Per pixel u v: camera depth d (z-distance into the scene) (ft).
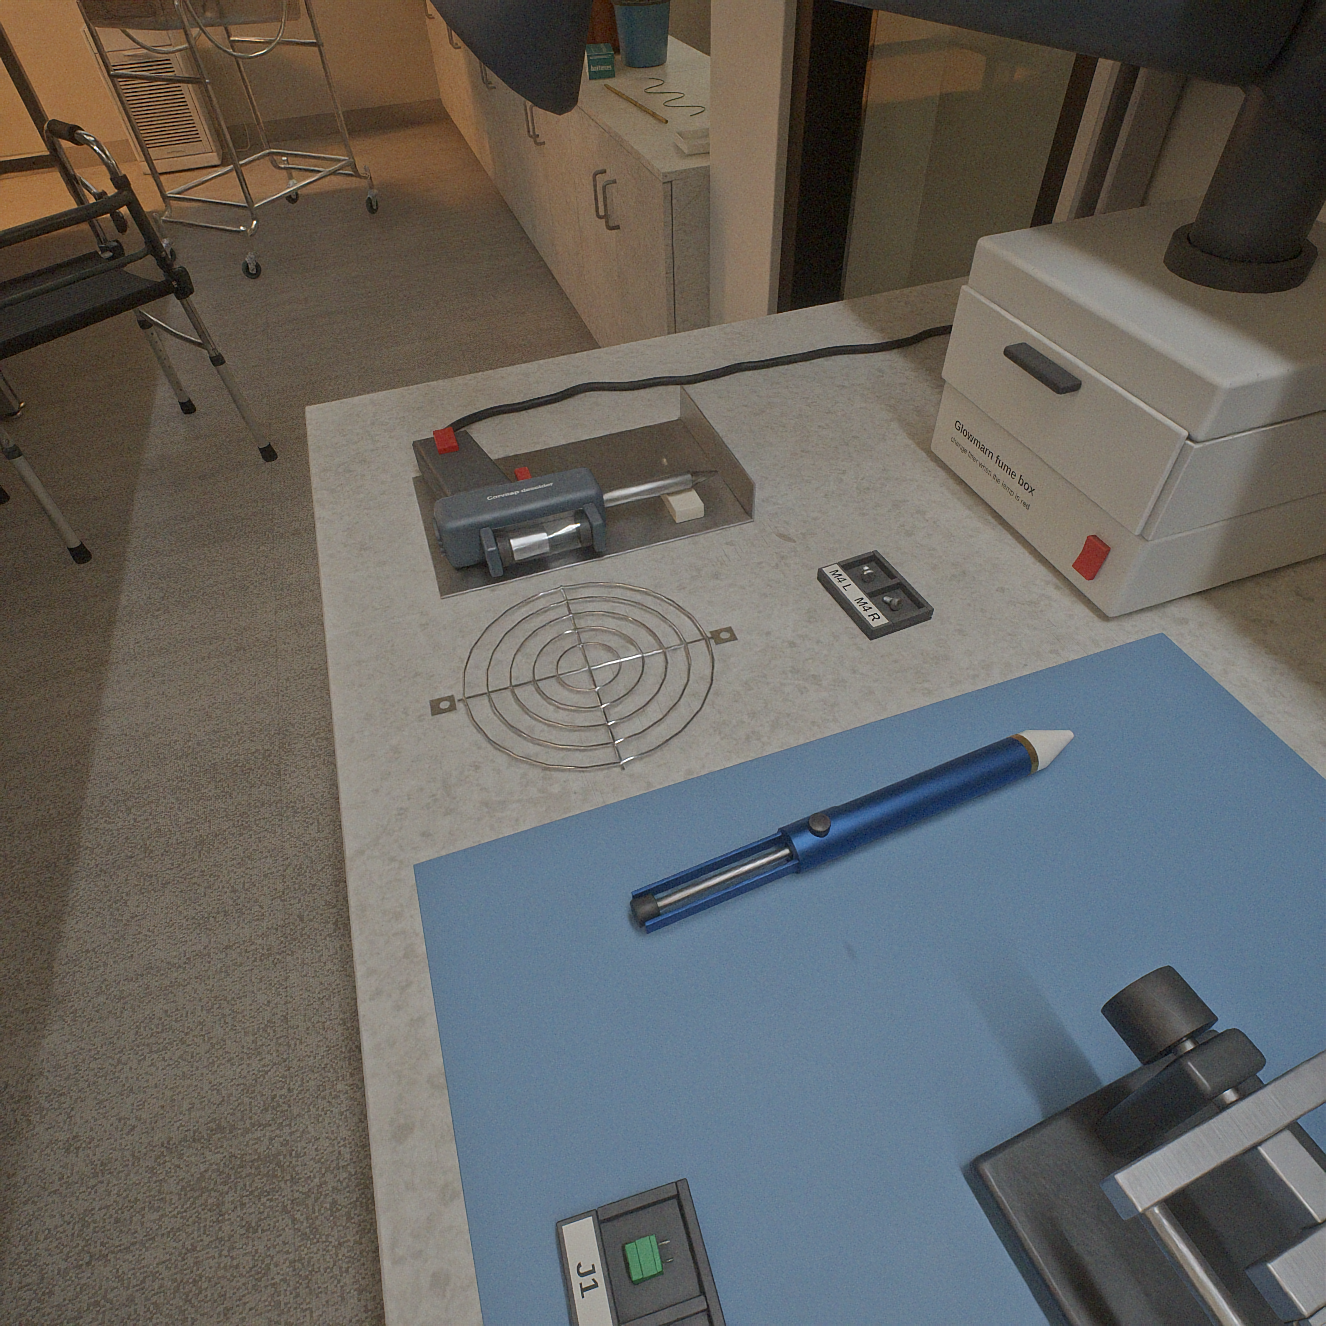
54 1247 3.430
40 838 4.815
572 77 1.305
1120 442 1.367
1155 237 1.551
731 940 1.148
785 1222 0.921
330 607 1.669
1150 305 1.359
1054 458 1.522
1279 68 1.186
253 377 8.623
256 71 13.959
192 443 7.769
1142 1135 0.847
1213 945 1.115
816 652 1.527
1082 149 2.612
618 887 1.210
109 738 5.317
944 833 1.249
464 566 1.712
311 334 9.270
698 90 6.681
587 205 7.277
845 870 1.214
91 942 4.355
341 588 1.708
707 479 1.910
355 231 11.450
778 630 1.571
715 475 1.920
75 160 13.970
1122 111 2.351
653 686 1.486
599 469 1.956
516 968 1.133
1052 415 1.498
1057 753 1.296
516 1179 0.960
